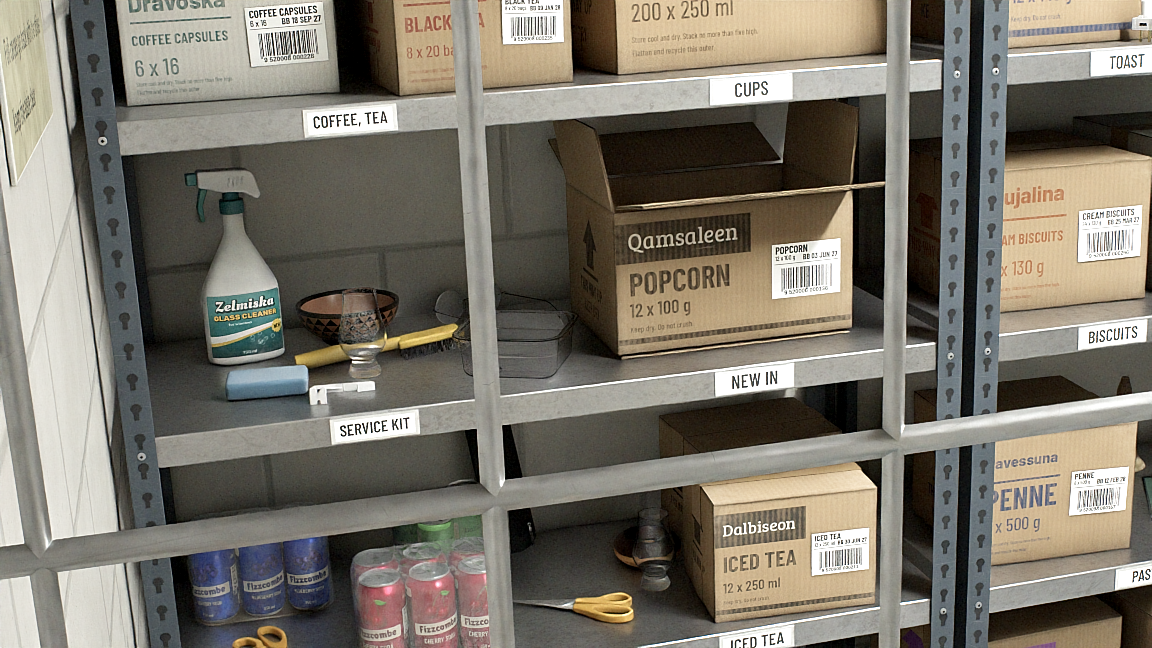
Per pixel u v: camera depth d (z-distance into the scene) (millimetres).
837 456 276
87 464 1503
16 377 237
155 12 1833
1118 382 2708
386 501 258
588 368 2025
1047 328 2110
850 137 2075
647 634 2106
